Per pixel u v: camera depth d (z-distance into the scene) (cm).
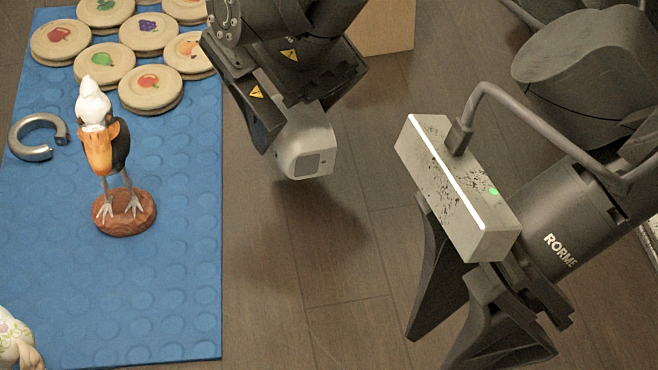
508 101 45.0
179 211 86.2
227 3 65.5
